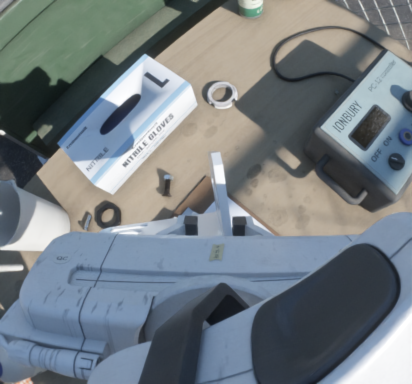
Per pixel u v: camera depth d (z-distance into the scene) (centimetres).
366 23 55.7
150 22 77.1
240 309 8.7
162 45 76.9
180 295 11.0
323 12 58.1
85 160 49.1
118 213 52.7
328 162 44.9
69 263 14.2
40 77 66.4
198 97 57.1
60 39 62.8
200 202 51.2
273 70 56.0
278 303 5.7
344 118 40.6
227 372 5.0
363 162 38.5
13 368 35.4
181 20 75.3
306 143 46.9
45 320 11.0
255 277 13.6
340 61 54.2
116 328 10.8
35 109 72.2
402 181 36.8
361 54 53.8
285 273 13.5
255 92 55.3
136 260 14.6
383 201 39.0
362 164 38.6
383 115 39.6
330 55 54.9
